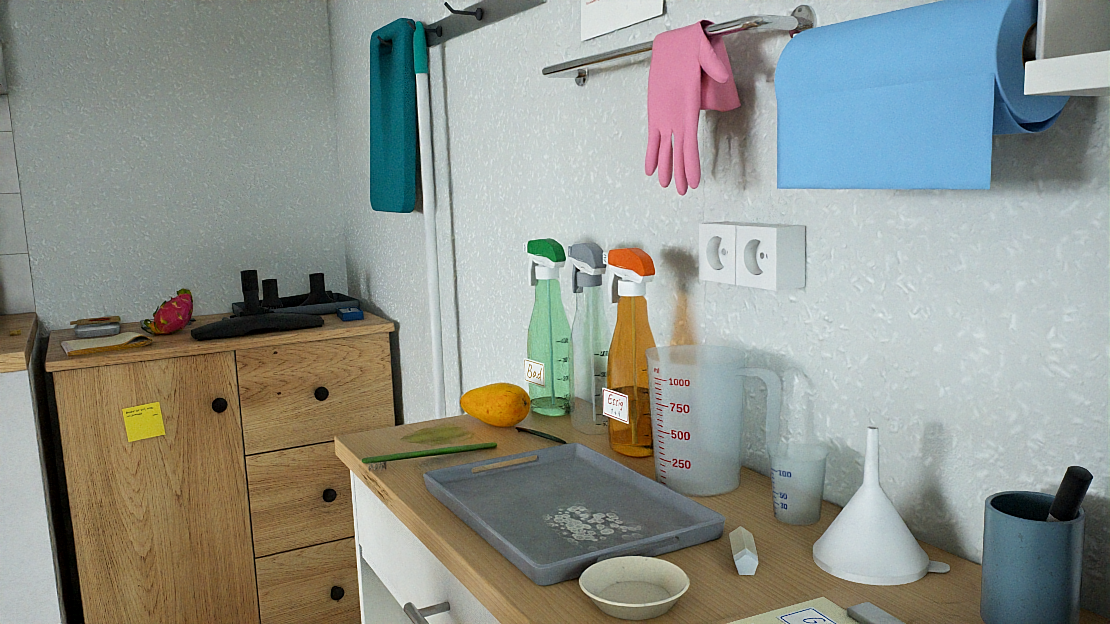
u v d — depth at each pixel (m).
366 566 1.296
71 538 2.390
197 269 2.452
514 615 0.752
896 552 0.778
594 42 1.290
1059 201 0.706
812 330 0.963
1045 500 0.705
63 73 2.247
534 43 1.453
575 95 1.354
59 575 1.961
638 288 1.109
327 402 2.190
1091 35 0.632
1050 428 0.733
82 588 1.984
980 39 0.616
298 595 2.217
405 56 1.838
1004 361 0.763
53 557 1.865
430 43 1.837
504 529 0.903
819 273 0.944
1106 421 0.691
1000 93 0.616
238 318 2.139
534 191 1.509
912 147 0.677
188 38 2.370
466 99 1.722
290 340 2.117
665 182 1.027
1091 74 0.457
